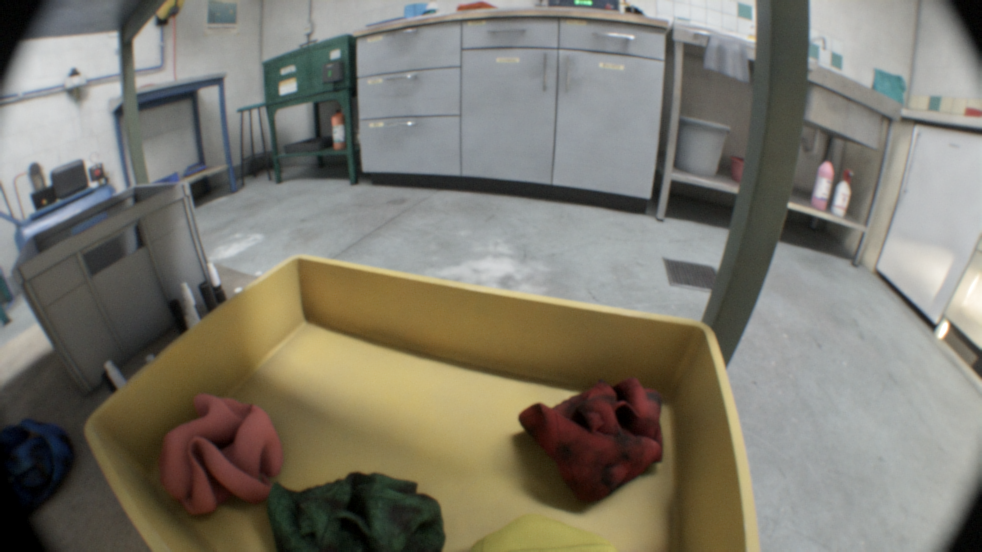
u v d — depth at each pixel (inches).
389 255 42.92
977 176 14.83
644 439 8.30
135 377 6.94
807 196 55.76
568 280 38.23
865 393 18.79
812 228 62.38
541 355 13.37
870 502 10.23
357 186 73.86
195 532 5.69
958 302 18.67
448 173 65.03
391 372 13.63
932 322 25.91
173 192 13.36
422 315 14.21
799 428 17.95
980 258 15.02
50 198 28.36
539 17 46.64
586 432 8.67
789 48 6.03
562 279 38.40
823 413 18.48
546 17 46.96
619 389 10.05
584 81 50.03
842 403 18.72
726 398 7.89
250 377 12.34
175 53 55.62
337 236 48.40
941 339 21.96
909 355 21.25
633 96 48.69
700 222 58.24
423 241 46.75
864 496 10.84
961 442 9.40
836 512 10.93
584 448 8.37
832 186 57.19
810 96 37.21
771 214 8.60
